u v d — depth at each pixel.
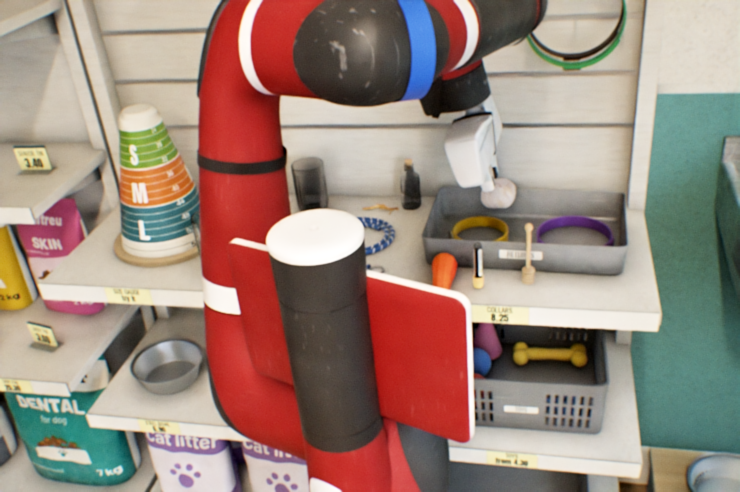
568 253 1.273
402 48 0.686
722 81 1.383
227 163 0.801
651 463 1.762
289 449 0.859
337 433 0.711
